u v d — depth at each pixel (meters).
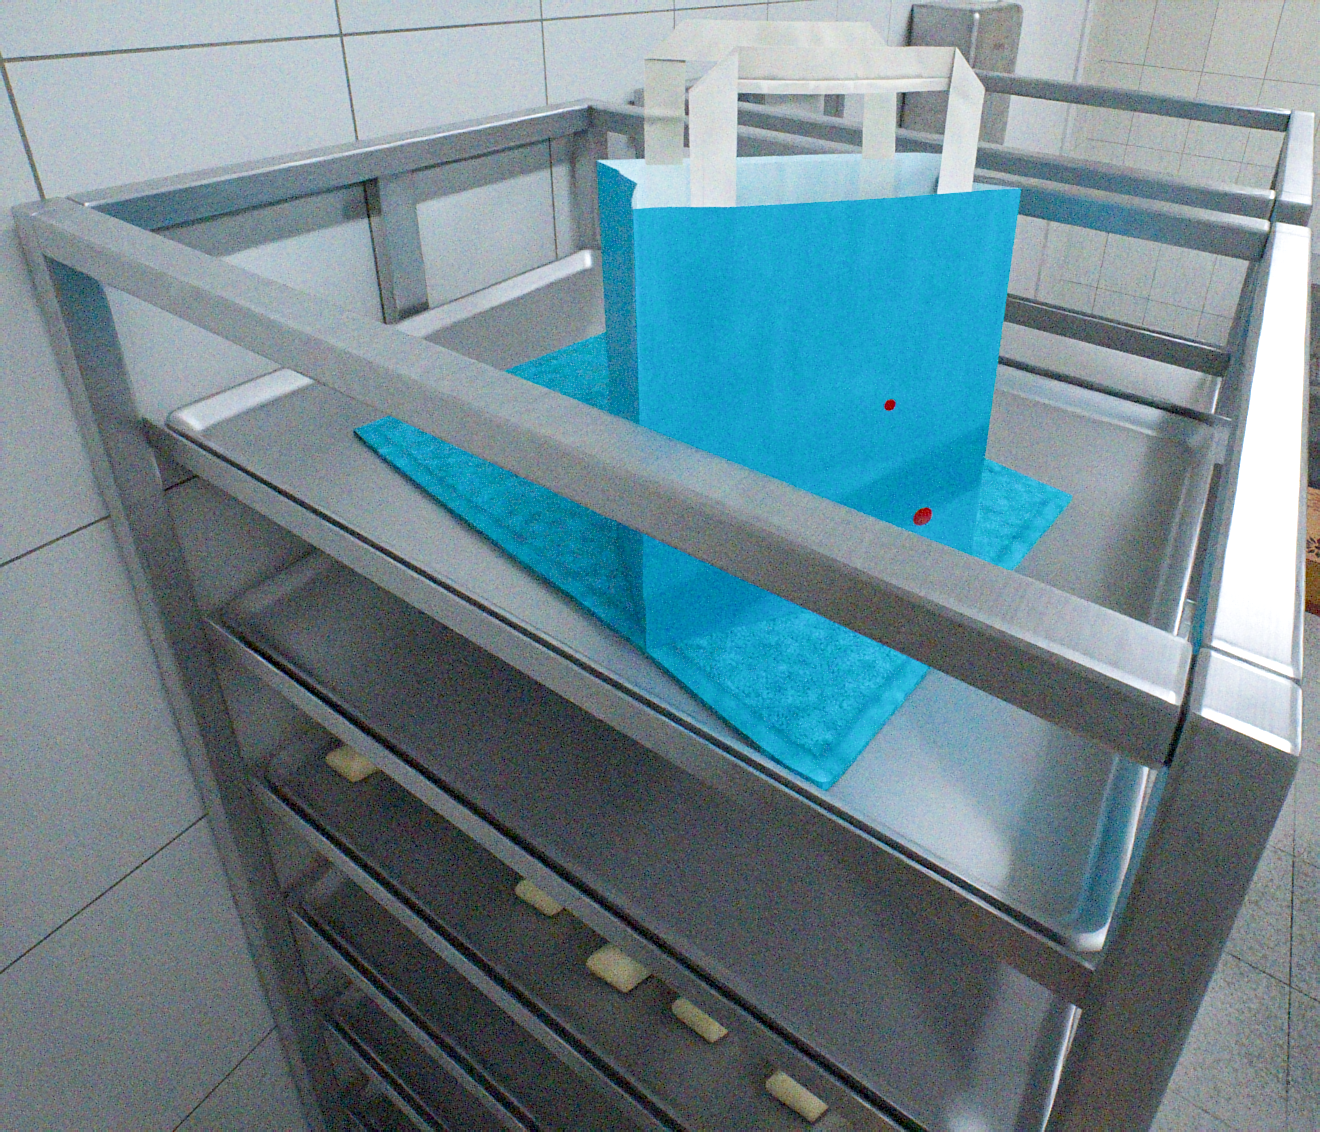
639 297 0.343
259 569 0.671
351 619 0.627
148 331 0.560
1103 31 3.070
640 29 0.909
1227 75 2.984
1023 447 0.593
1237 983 1.671
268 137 0.597
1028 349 1.108
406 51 0.675
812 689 0.389
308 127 0.621
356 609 0.636
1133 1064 0.244
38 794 0.569
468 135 0.698
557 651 0.388
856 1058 0.399
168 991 0.689
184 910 0.685
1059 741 0.375
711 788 0.520
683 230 0.340
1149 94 1.053
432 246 0.741
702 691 0.385
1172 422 0.613
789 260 0.357
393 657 0.597
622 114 0.796
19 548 0.525
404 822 0.653
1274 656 0.215
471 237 0.777
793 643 0.414
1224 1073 1.535
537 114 0.759
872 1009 0.417
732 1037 0.538
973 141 0.371
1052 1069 0.386
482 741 0.541
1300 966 1.706
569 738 0.546
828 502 0.263
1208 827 0.206
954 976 0.433
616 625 0.418
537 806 0.503
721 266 0.348
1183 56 3.034
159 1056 0.697
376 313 0.708
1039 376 0.658
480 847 0.639
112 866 0.624
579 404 0.308
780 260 0.356
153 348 0.565
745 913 0.455
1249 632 0.222
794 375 0.380
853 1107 0.372
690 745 0.346
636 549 0.404
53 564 0.544
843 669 0.401
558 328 0.726
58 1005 0.614
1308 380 0.359
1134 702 0.205
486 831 0.472
